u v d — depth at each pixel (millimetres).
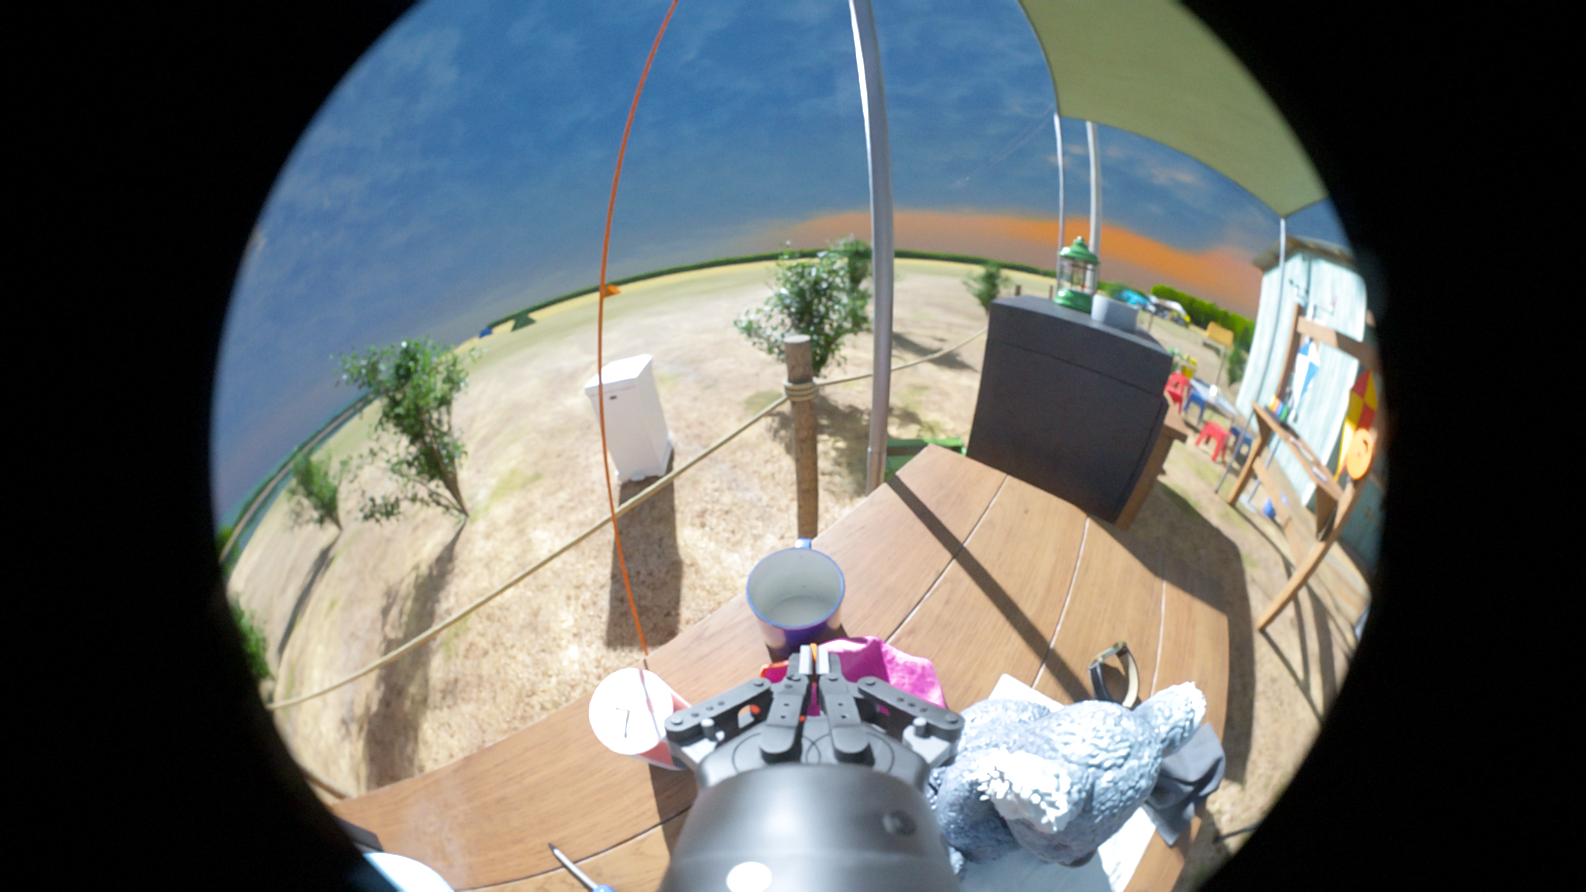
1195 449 1643
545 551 1409
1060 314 455
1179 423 604
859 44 210
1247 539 764
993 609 321
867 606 351
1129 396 375
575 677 878
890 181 329
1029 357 500
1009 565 368
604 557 1392
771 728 96
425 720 475
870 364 3364
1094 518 403
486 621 999
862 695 132
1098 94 543
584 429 2602
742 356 3912
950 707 238
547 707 751
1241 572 648
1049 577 338
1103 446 442
